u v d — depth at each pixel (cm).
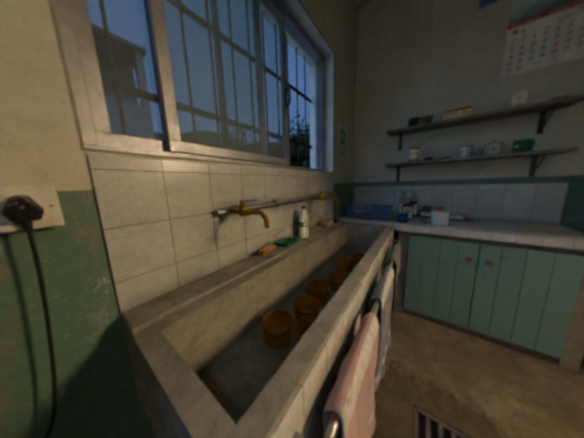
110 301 47.7
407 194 179.3
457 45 144.9
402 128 158.2
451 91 150.7
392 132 164.5
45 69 37.2
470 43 140.7
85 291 43.9
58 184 39.5
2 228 32.6
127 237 48.9
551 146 125.9
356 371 39.5
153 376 34.9
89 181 43.1
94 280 45.0
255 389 49.1
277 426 26.8
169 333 45.7
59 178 39.5
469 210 154.6
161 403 34.2
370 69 182.7
